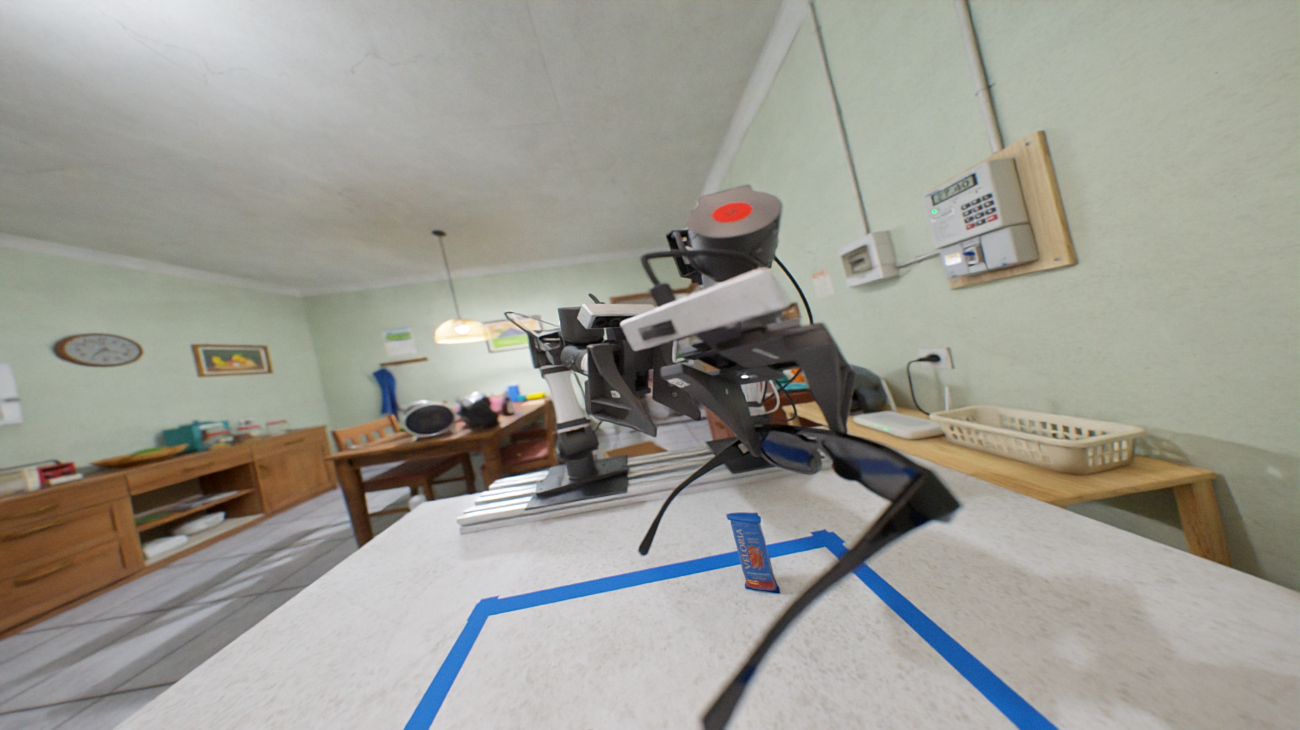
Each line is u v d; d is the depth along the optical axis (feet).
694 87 4.260
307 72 3.371
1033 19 1.765
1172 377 1.593
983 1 1.950
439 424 5.455
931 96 2.357
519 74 3.726
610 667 0.878
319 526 6.378
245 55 3.126
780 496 1.673
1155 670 0.703
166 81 3.267
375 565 1.545
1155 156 1.490
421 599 1.258
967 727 0.650
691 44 3.646
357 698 0.888
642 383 1.161
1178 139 1.422
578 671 0.879
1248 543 1.493
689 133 5.169
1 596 4.143
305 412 9.529
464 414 5.250
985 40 1.984
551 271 10.671
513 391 9.405
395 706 0.852
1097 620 0.826
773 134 4.402
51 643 3.945
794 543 1.286
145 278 6.947
